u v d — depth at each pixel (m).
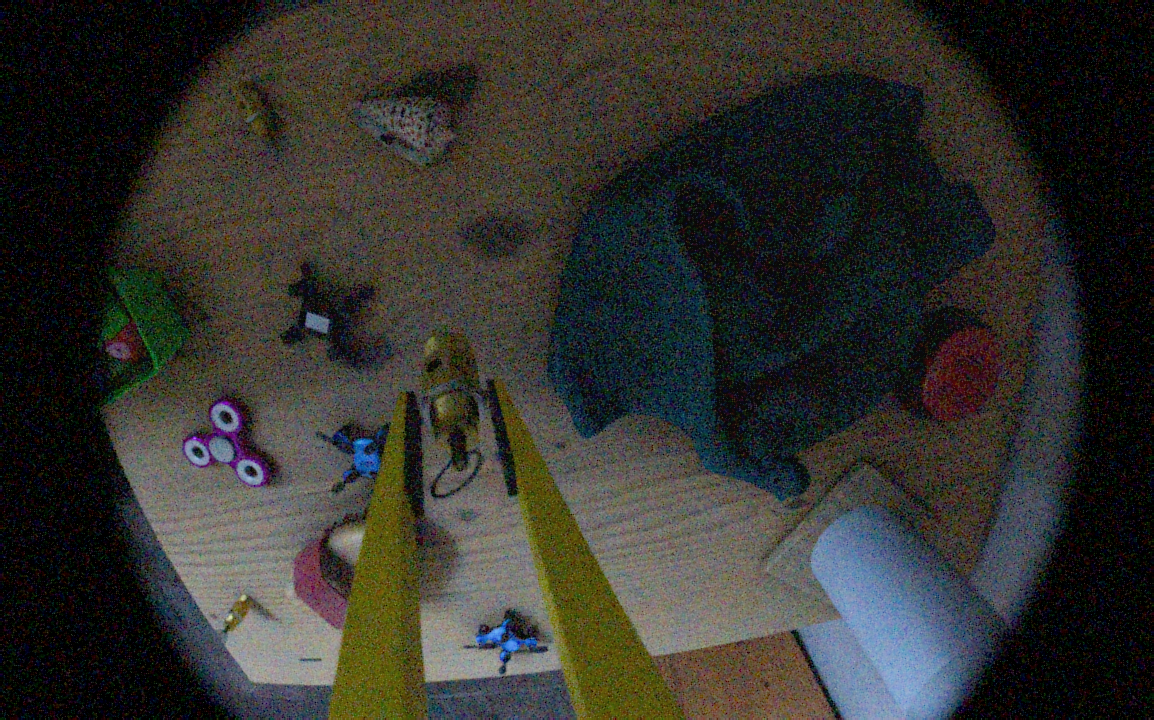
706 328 0.231
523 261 0.277
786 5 0.233
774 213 0.264
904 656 0.244
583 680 0.054
